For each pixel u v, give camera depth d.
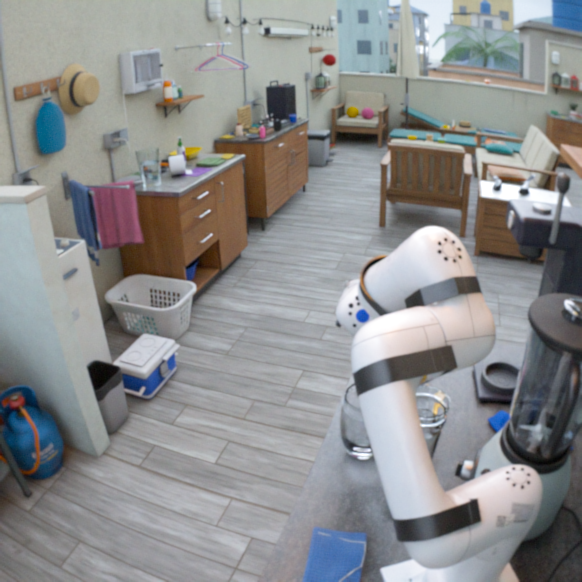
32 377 1.987
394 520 0.452
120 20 2.679
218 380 2.552
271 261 3.785
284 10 5.086
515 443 0.634
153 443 2.159
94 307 2.328
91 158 2.742
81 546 1.644
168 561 1.603
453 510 0.413
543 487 0.603
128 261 3.160
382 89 7.485
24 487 1.818
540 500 0.440
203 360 2.713
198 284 3.271
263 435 2.184
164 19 3.097
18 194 1.518
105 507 1.825
